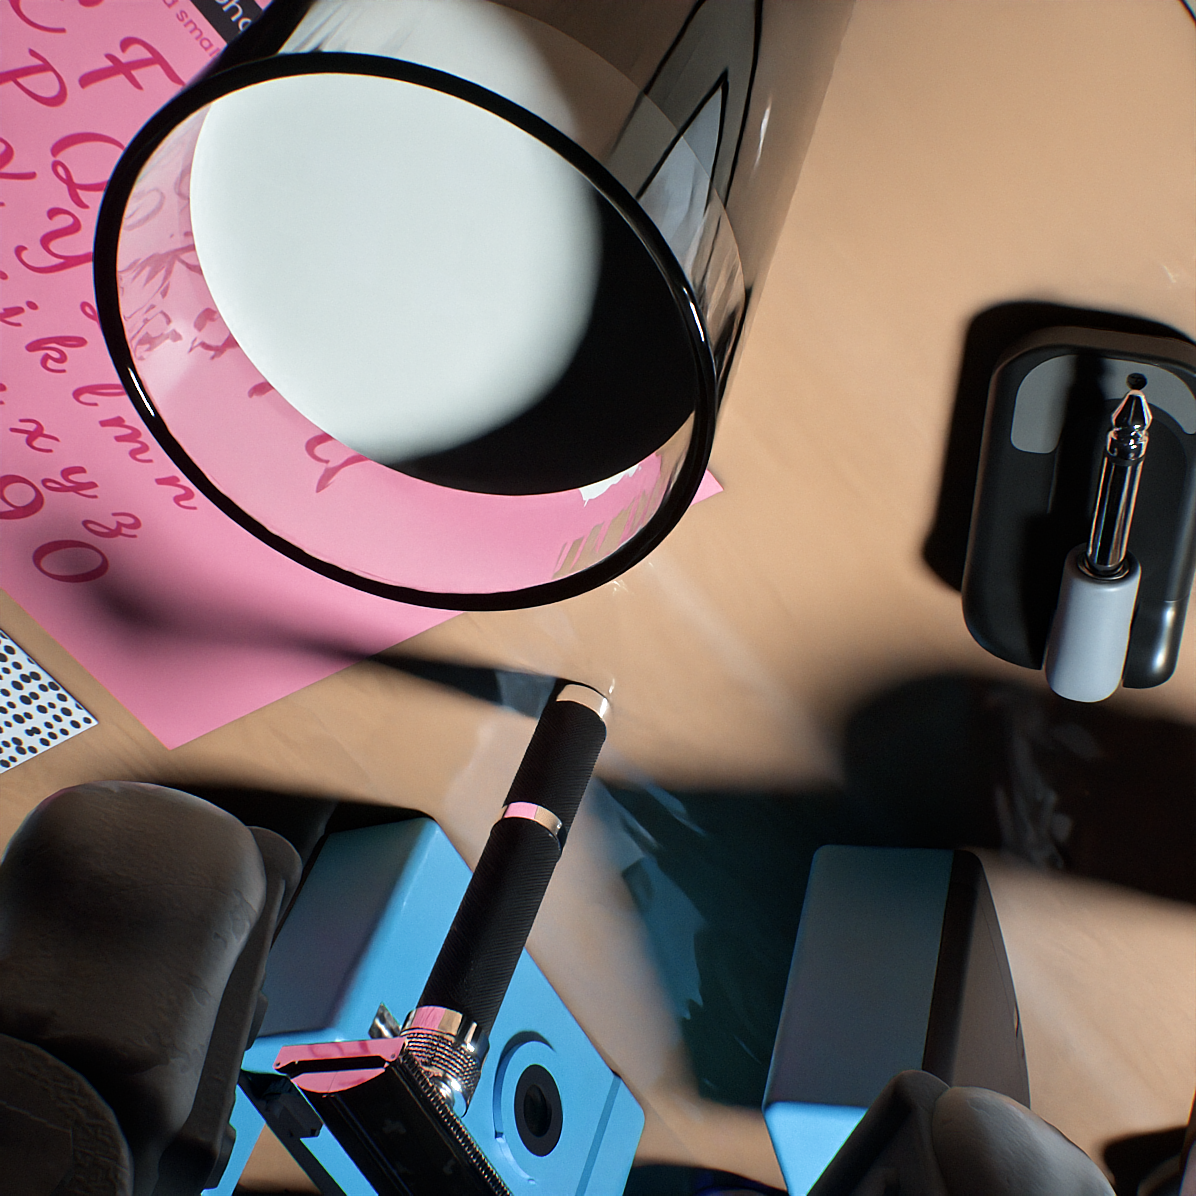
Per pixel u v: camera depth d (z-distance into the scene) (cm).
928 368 34.7
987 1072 39.8
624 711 42.0
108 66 35.1
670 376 23.7
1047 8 30.1
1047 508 34.4
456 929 37.2
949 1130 10.5
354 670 43.4
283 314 24.7
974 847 41.7
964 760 40.3
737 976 46.5
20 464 42.0
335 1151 43.9
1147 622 35.1
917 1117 10.6
